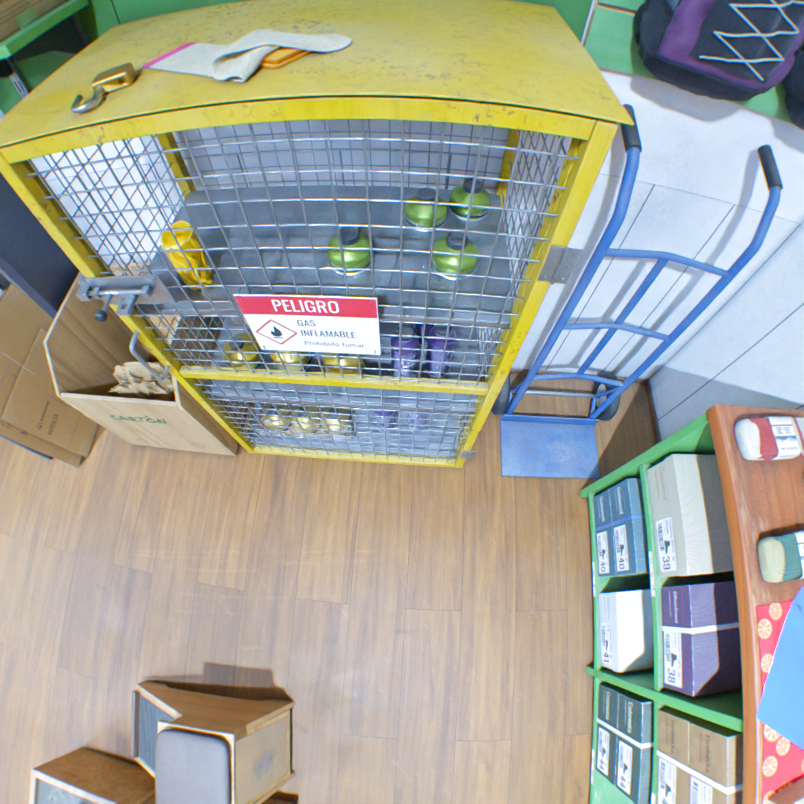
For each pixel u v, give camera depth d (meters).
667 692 0.781
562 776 1.034
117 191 0.909
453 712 1.145
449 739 1.104
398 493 1.471
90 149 0.781
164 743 0.746
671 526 0.905
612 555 1.182
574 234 1.008
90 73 0.412
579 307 1.282
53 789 0.754
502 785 1.029
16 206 0.855
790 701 0.489
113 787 0.830
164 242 0.630
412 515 1.438
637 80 0.617
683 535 0.848
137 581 1.291
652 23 0.443
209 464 1.499
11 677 1.071
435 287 0.748
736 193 0.795
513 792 1.017
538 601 1.306
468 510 1.447
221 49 0.376
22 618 1.179
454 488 1.482
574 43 0.429
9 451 1.481
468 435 1.147
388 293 0.740
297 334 0.736
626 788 0.798
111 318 1.321
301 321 0.698
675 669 0.777
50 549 1.311
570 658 1.216
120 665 1.151
